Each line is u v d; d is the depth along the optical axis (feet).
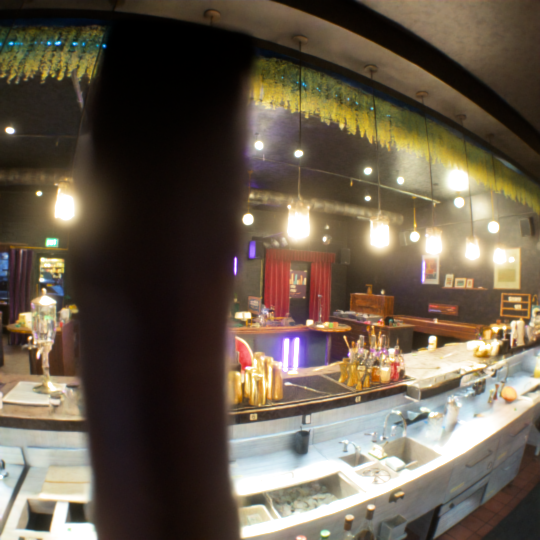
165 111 0.177
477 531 4.608
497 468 5.054
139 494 0.166
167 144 0.175
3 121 10.082
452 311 21.181
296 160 16.663
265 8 5.167
